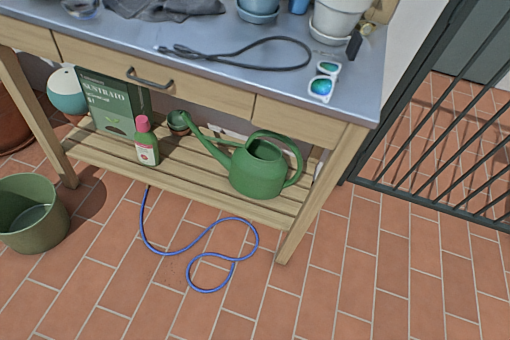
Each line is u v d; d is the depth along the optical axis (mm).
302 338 1163
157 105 1516
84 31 696
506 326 1278
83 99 1385
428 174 1704
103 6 760
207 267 1273
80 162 1488
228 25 777
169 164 1276
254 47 736
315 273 1311
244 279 1263
